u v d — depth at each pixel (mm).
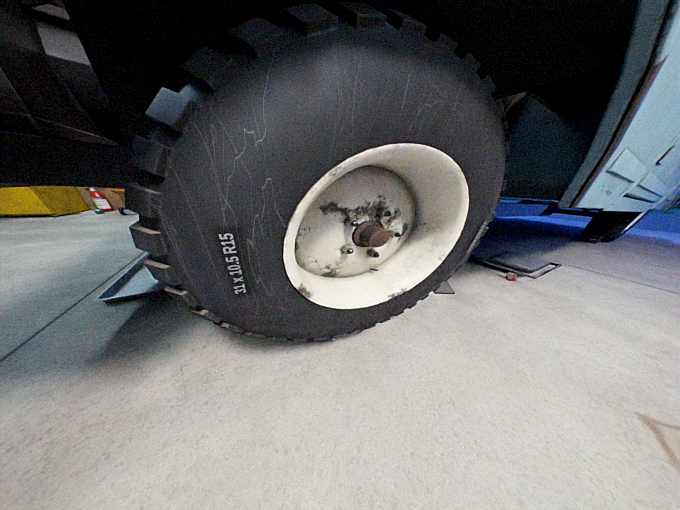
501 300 792
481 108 255
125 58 291
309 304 326
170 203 167
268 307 273
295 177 198
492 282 948
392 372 456
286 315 302
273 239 228
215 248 197
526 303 780
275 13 293
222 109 149
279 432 335
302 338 377
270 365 457
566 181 602
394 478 290
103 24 269
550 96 513
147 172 165
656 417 392
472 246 484
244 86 148
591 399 420
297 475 287
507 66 372
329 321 370
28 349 463
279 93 156
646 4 198
